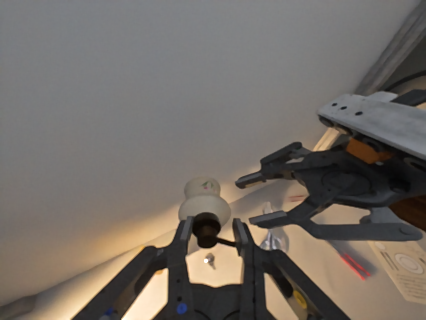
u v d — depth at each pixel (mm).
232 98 237
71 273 394
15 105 130
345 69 330
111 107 166
